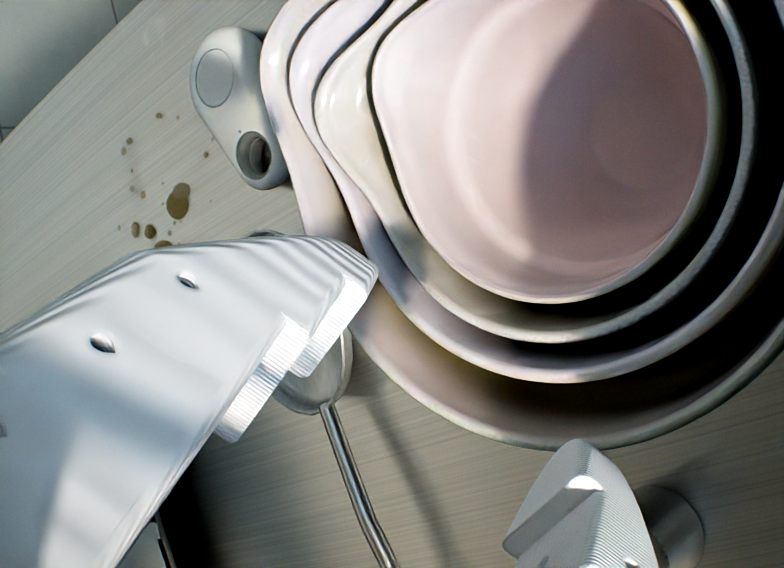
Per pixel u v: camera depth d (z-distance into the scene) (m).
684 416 0.128
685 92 0.170
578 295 0.136
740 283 0.120
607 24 0.163
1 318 0.380
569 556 0.068
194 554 0.311
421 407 0.241
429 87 0.157
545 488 0.079
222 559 0.302
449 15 0.148
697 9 0.147
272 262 0.069
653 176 0.176
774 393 0.183
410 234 0.158
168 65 0.290
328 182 0.175
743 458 0.188
